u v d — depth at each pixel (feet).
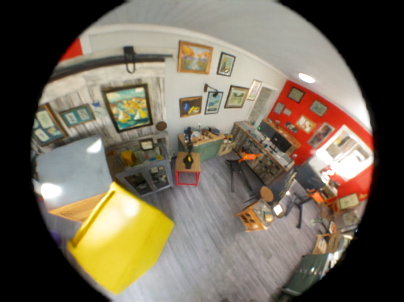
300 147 9.950
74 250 1.286
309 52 1.611
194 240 5.366
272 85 8.417
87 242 1.582
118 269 1.438
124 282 1.320
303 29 0.897
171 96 5.196
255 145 8.514
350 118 4.645
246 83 6.905
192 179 8.289
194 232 5.695
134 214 2.483
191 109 6.445
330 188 6.401
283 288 3.220
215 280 3.876
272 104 11.102
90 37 1.556
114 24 1.665
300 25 0.842
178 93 5.264
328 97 5.755
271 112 11.992
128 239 2.006
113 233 1.990
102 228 1.975
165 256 4.476
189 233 5.610
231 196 7.761
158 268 3.945
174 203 6.762
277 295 2.959
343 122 5.313
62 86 1.885
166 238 4.722
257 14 1.099
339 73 1.461
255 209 5.013
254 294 3.219
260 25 1.494
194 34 3.226
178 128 7.127
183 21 2.125
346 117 4.950
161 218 2.854
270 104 10.759
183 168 6.057
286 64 4.128
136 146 6.137
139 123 5.136
